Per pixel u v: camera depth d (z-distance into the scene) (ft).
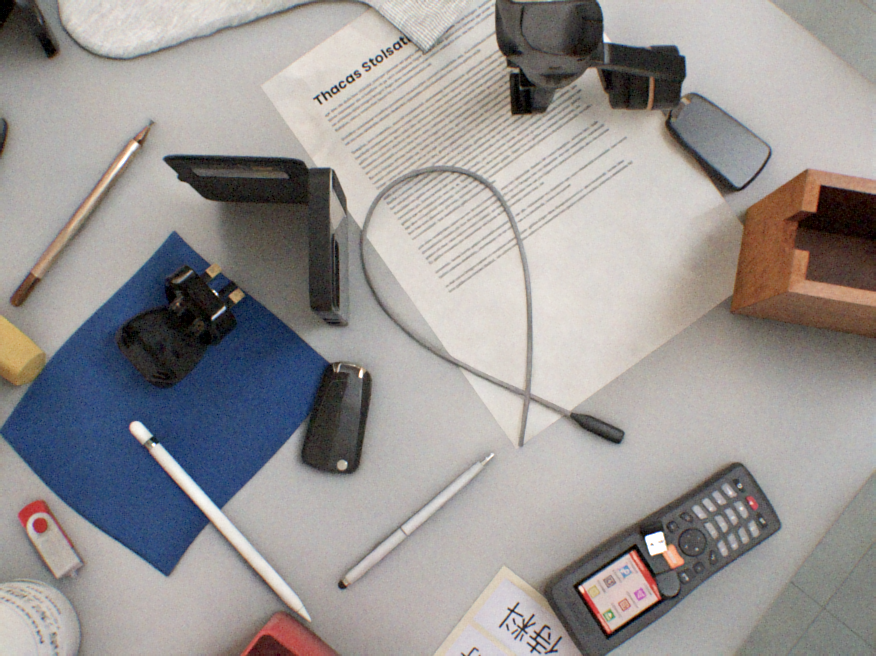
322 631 3.303
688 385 3.331
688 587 3.210
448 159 3.354
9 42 3.365
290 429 3.320
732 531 3.236
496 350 3.333
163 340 3.265
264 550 3.311
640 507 3.317
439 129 3.357
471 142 3.356
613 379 3.330
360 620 3.304
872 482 5.939
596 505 3.317
